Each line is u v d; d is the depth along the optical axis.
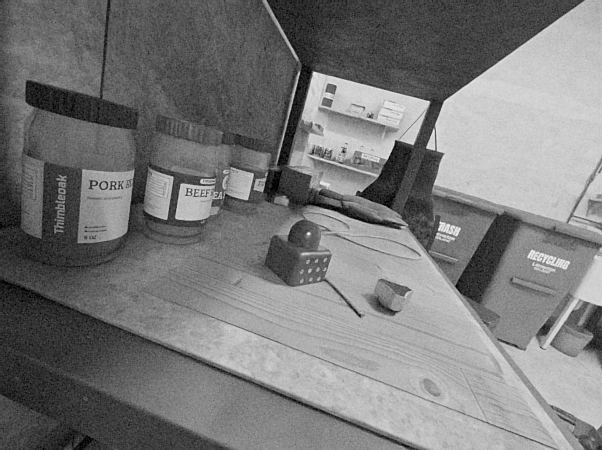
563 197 2.608
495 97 2.543
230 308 0.200
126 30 0.303
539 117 2.511
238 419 0.130
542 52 2.408
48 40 0.238
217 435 0.121
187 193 0.259
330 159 2.855
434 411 0.162
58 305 0.165
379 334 0.221
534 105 2.500
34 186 0.175
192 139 0.246
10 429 0.320
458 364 0.212
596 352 2.638
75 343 0.144
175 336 0.162
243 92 0.607
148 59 0.342
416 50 0.557
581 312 2.666
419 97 0.860
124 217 0.214
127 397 0.125
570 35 2.348
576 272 2.028
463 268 2.182
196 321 0.179
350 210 0.658
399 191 0.917
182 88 0.417
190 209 0.266
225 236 0.329
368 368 0.180
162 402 0.128
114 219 0.204
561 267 2.037
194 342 0.161
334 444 0.131
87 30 0.265
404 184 0.909
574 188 2.576
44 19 0.231
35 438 0.358
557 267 2.042
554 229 1.953
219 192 0.360
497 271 2.152
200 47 0.427
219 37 0.464
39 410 0.136
